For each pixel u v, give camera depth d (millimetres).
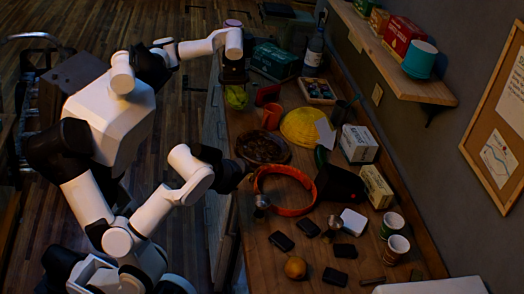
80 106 1086
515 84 1044
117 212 1474
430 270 1374
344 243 1416
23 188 2443
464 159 1273
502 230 1076
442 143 1394
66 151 975
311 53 2188
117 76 1063
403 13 1671
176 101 3507
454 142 1329
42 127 1205
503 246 1063
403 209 1586
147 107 1225
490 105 1147
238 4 5539
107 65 1243
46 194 2455
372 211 1565
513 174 1040
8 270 1978
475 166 1195
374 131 1862
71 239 2251
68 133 982
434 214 1408
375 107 1889
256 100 1948
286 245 1344
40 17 4323
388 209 1589
